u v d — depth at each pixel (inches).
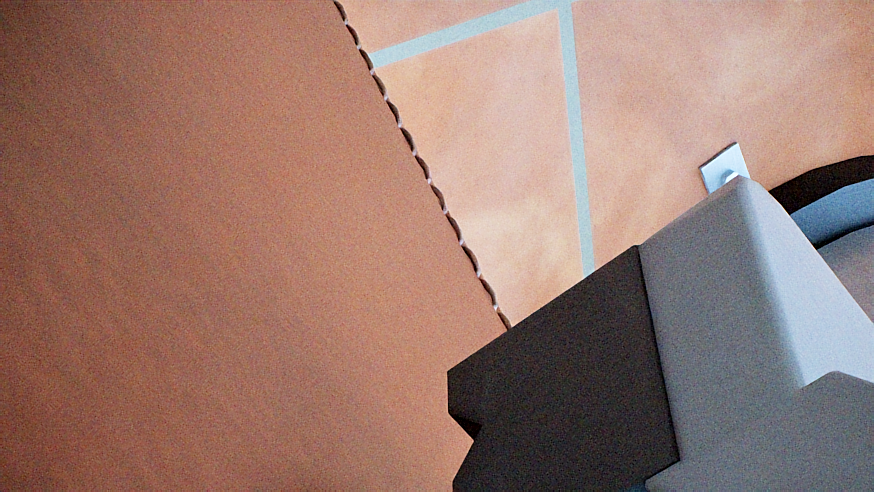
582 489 3.01
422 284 5.06
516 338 3.42
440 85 57.64
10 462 2.21
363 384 3.80
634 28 60.14
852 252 63.99
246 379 3.12
